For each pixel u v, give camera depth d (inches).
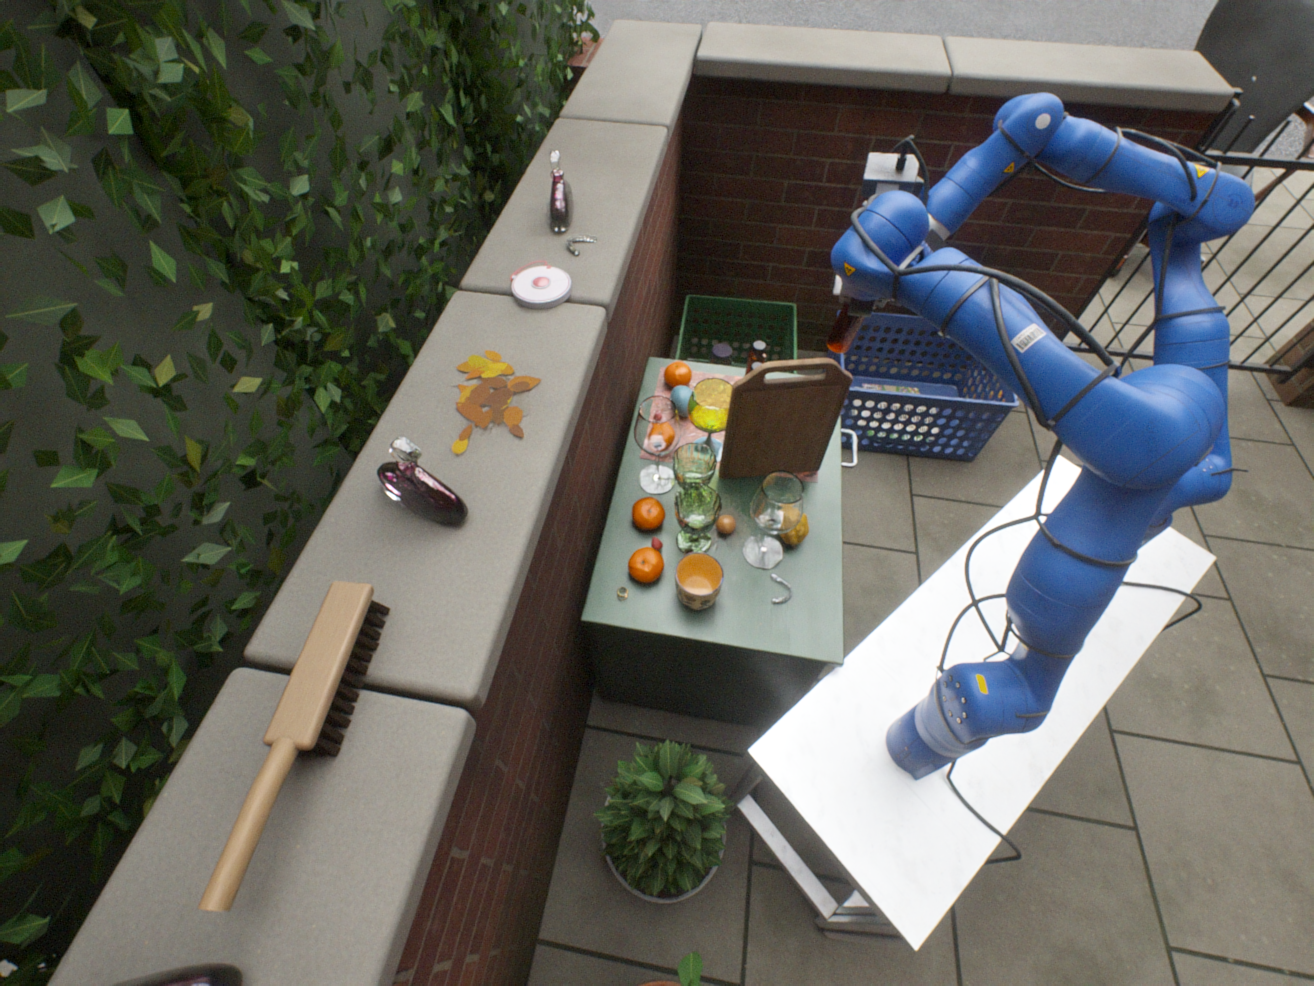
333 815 22.03
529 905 46.64
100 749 23.43
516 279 40.03
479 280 40.97
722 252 83.41
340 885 20.78
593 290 40.30
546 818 48.50
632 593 45.28
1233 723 61.45
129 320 23.43
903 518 76.14
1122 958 50.37
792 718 41.16
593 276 41.21
